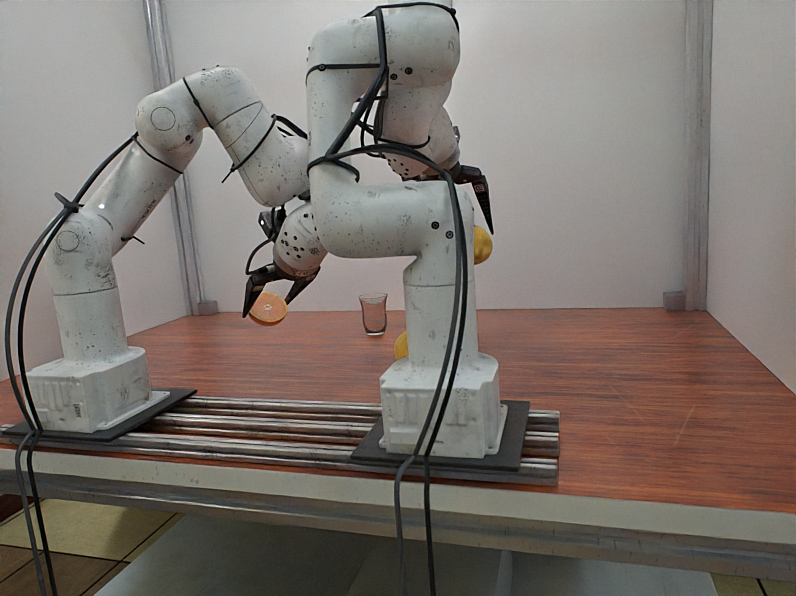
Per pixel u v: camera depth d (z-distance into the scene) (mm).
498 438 609
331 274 1505
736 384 795
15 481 792
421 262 600
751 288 914
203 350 1206
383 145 577
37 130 1173
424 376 612
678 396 767
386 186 605
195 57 1501
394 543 1112
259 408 802
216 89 749
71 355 759
